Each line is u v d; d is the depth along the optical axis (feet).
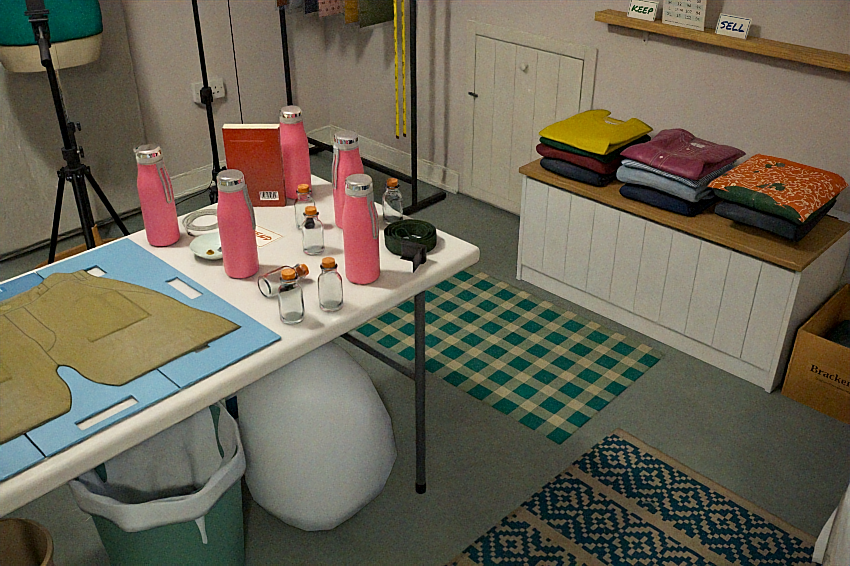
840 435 7.914
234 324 5.130
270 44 12.794
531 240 10.013
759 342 8.336
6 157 10.246
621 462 7.605
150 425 4.432
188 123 12.255
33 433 4.291
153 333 5.046
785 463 7.592
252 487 6.712
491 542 6.806
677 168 8.310
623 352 9.070
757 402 8.341
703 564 6.608
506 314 9.727
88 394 4.565
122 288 5.500
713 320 8.622
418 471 7.162
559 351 9.092
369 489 6.862
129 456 6.352
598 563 6.625
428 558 6.676
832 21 8.071
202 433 6.348
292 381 6.362
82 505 5.563
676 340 9.091
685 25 8.913
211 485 5.551
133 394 4.564
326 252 5.986
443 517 7.049
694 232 8.311
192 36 11.799
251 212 5.490
